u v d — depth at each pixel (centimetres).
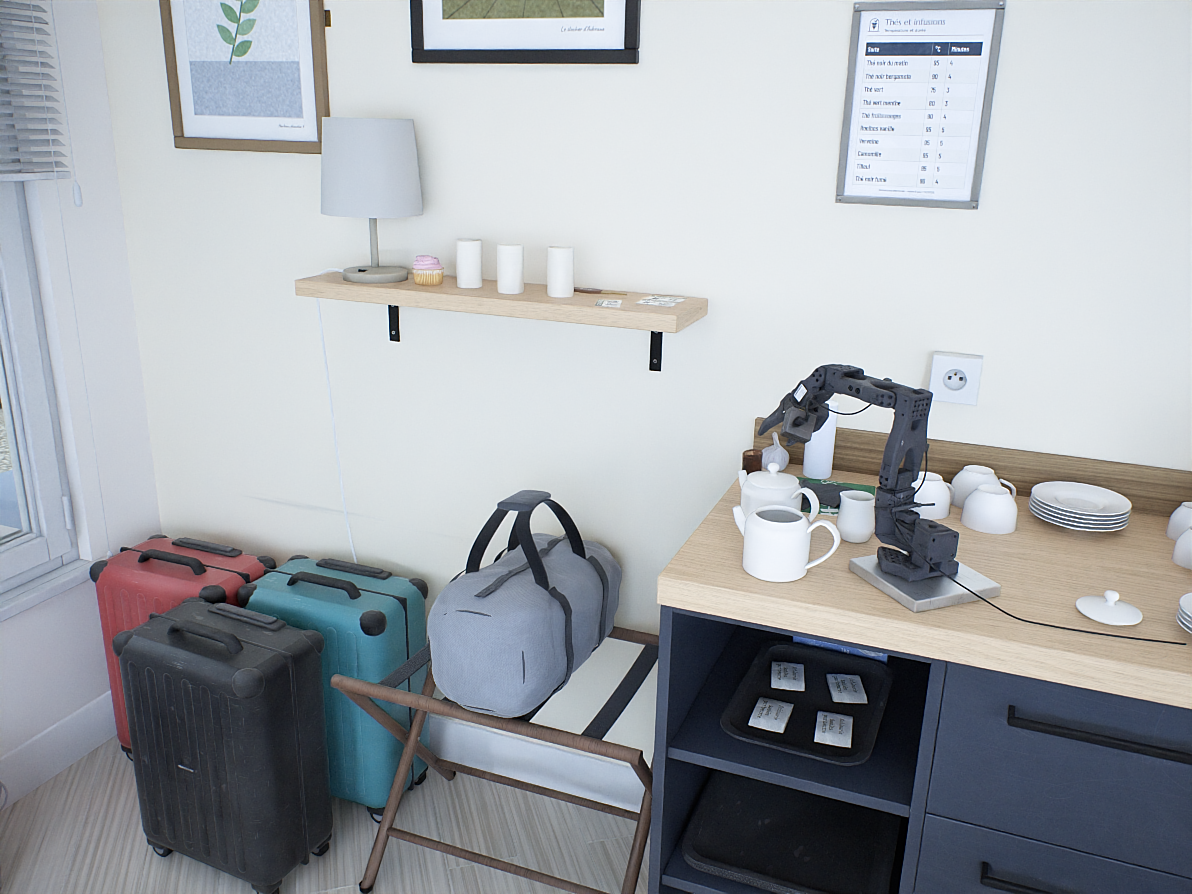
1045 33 158.6
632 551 212.3
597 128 189.3
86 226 228.4
